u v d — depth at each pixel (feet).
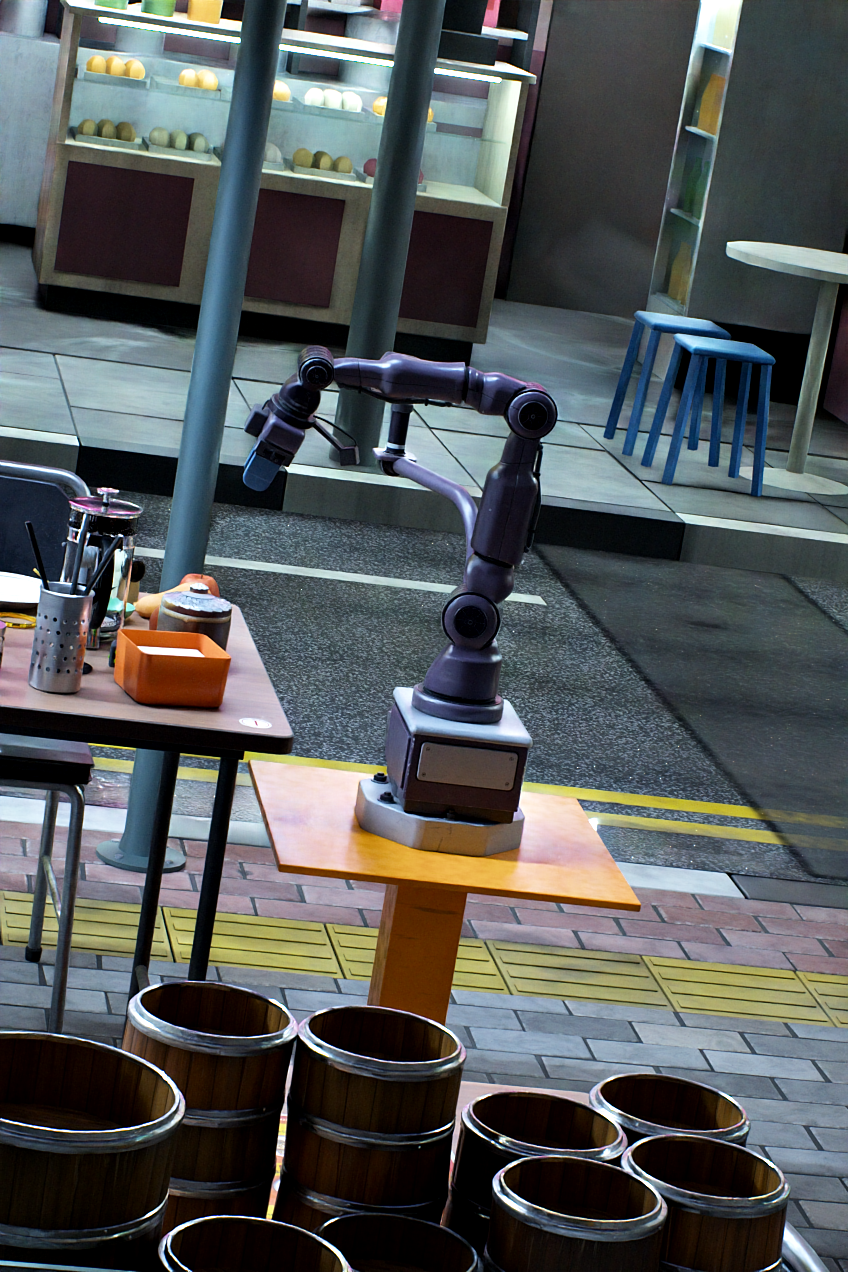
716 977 19.955
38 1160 6.927
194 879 20.236
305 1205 8.267
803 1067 18.633
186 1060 8.119
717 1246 8.136
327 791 15.703
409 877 14.567
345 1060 8.145
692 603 30.722
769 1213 8.179
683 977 19.853
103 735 14.228
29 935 18.252
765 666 28.584
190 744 14.180
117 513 15.063
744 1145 8.684
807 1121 17.787
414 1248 8.190
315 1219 8.249
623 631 29.048
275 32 19.213
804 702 27.475
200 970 14.607
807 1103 18.061
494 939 20.022
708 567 32.566
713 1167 8.514
